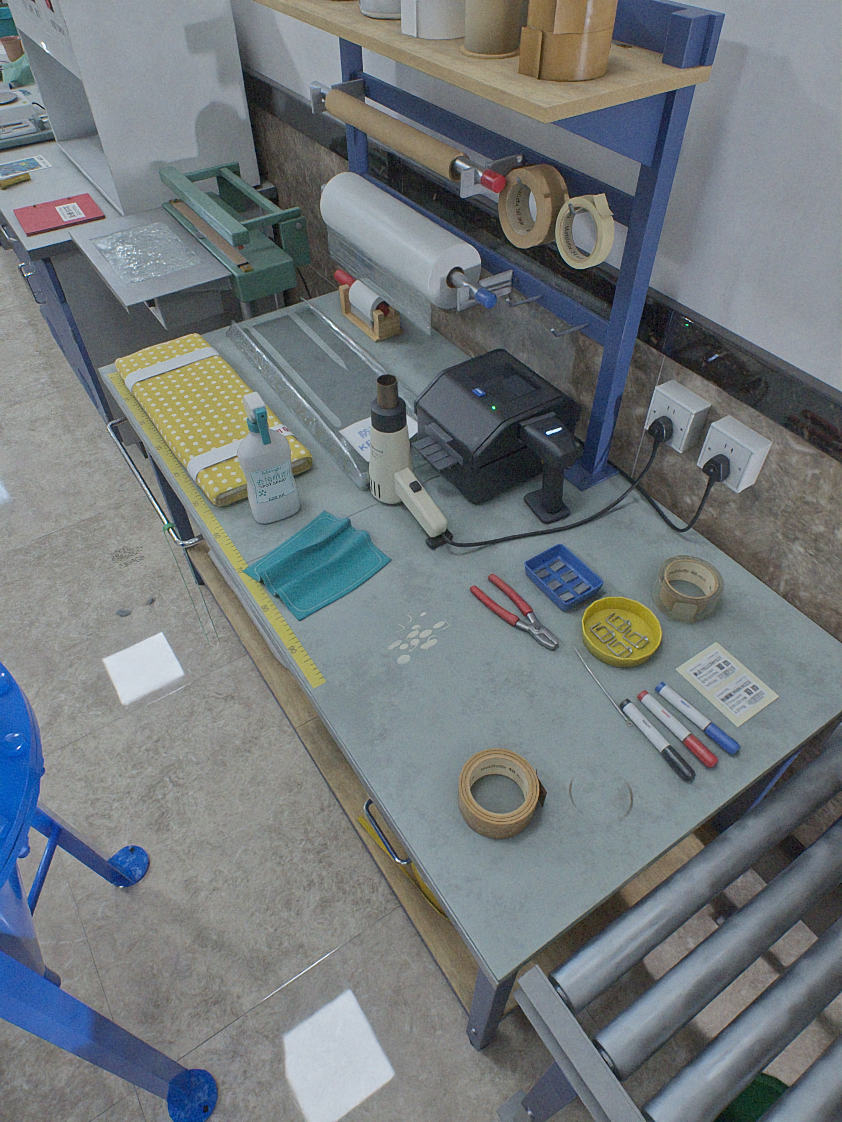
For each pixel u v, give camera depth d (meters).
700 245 1.091
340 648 1.133
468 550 1.268
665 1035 0.793
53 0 1.721
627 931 0.856
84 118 2.444
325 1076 1.382
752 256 1.028
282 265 1.787
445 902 0.881
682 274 1.141
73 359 2.570
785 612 1.166
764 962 1.499
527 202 1.205
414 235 1.364
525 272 1.328
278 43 1.903
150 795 1.763
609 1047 0.780
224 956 1.523
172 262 1.794
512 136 1.327
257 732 1.872
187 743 1.855
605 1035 0.793
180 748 1.846
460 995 1.324
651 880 1.453
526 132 1.293
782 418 1.063
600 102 0.845
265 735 1.866
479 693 1.075
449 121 1.324
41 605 2.167
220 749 1.842
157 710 1.921
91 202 2.147
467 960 1.362
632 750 1.010
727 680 1.082
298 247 1.839
